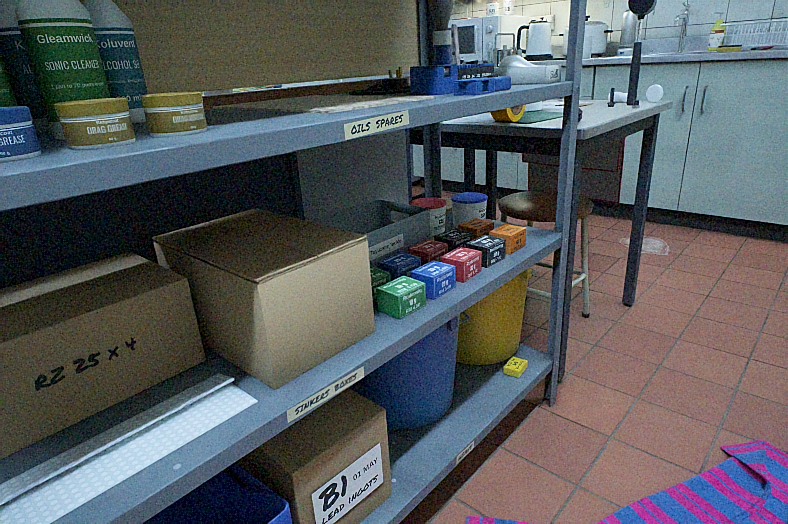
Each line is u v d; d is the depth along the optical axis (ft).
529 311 6.289
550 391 4.642
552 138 4.169
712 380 4.813
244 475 2.698
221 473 2.914
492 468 3.943
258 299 2.125
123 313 2.194
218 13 2.961
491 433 4.308
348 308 2.535
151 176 1.533
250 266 2.225
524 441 4.196
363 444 2.811
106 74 2.267
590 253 7.952
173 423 2.103
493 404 3.896
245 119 2.254
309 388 2.288
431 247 3.473
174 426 2.085
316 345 2.422
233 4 3.017
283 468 2.516
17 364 1.935
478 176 11.126
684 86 8.012
